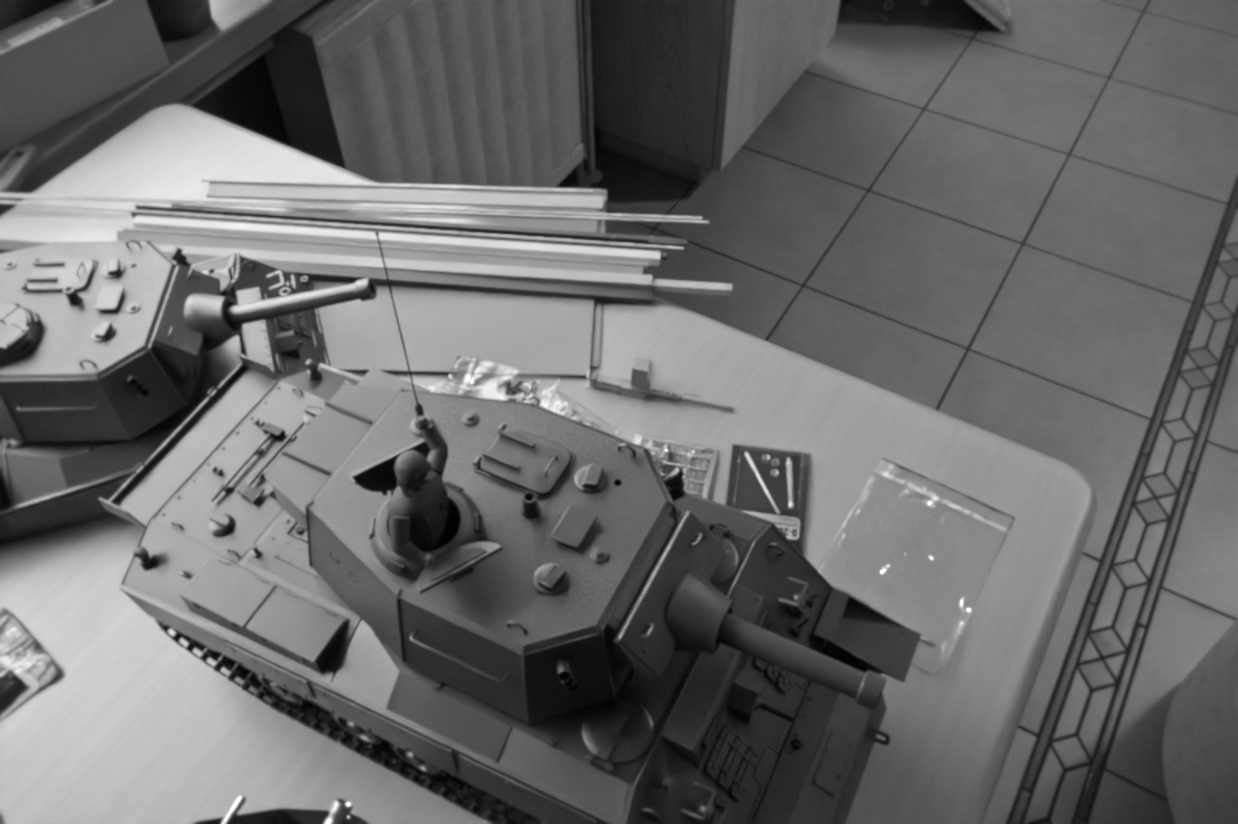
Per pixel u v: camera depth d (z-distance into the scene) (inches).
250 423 23.48
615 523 18.77
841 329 71.93
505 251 33.12
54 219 34.73
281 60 50.08
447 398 20.57
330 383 24.75
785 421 29.26
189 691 24.43
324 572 20.22
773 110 87.39
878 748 23.48
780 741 20.44
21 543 26.96
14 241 33.06
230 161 36.55
